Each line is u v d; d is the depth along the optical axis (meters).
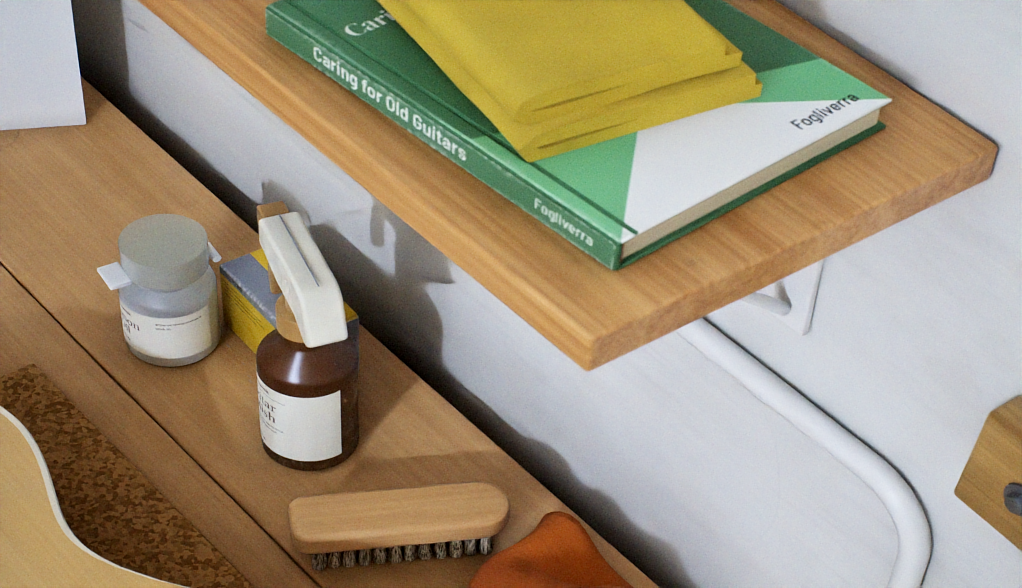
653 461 1.305
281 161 1.513
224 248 1.523
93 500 1.343
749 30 0.951
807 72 0.930
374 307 1.508
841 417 1.127
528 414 1.404
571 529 1.317
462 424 1.409
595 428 1.342
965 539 1.091
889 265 1.034
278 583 1.307
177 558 1.312
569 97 0.871
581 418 1.350
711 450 1.246
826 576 1.213
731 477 1.243
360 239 1.474
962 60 0.925
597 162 0.881
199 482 1.364
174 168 1.583
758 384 1.145
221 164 1.597
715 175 0.878
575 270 0.859
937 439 1.070
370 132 0.916
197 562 1.311
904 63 0.955
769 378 1.145
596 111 0.881
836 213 0.890
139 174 1.577
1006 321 0.985
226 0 0.981
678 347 1.220
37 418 1.391
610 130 0.888
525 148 0.872
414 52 0.929
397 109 0.913
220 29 0.965
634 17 0.902
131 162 1.586
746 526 1.256
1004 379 1.006
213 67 1.527
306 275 1.257
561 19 0.898
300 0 0.954
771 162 0.886
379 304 1.500
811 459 1.168
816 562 1.214
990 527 1.070
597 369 1.304
